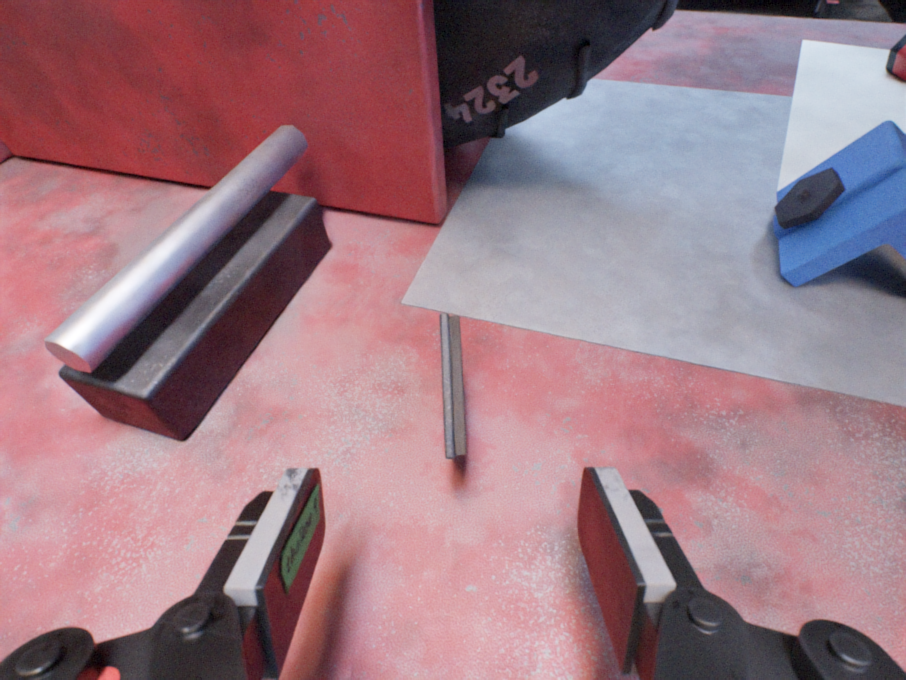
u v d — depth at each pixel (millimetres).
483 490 171
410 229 267
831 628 77
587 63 213
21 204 296
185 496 174
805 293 225
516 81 219
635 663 91
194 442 188
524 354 209
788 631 141
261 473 178
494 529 163
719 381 197
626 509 103
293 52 215
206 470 180
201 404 191
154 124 270
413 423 189
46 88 274
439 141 235
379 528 164
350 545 161
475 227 265
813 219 222
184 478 178
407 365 208
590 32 200
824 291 226
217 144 267
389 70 208
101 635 147
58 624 149
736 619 78
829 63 380
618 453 178
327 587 153
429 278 241
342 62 212
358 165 249
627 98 355
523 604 148
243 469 180
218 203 199
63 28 242
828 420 184
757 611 145
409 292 235
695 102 348
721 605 80
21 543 165
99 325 159
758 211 265
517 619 146
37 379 210
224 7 210
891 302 220
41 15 240
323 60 214
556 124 334
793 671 75
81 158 308
